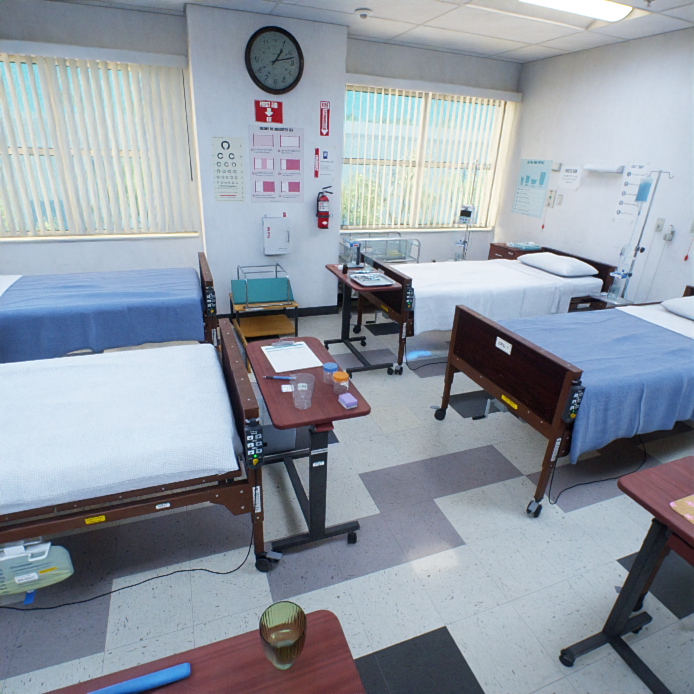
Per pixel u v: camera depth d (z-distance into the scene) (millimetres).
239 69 3603
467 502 2266
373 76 4245
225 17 3426
